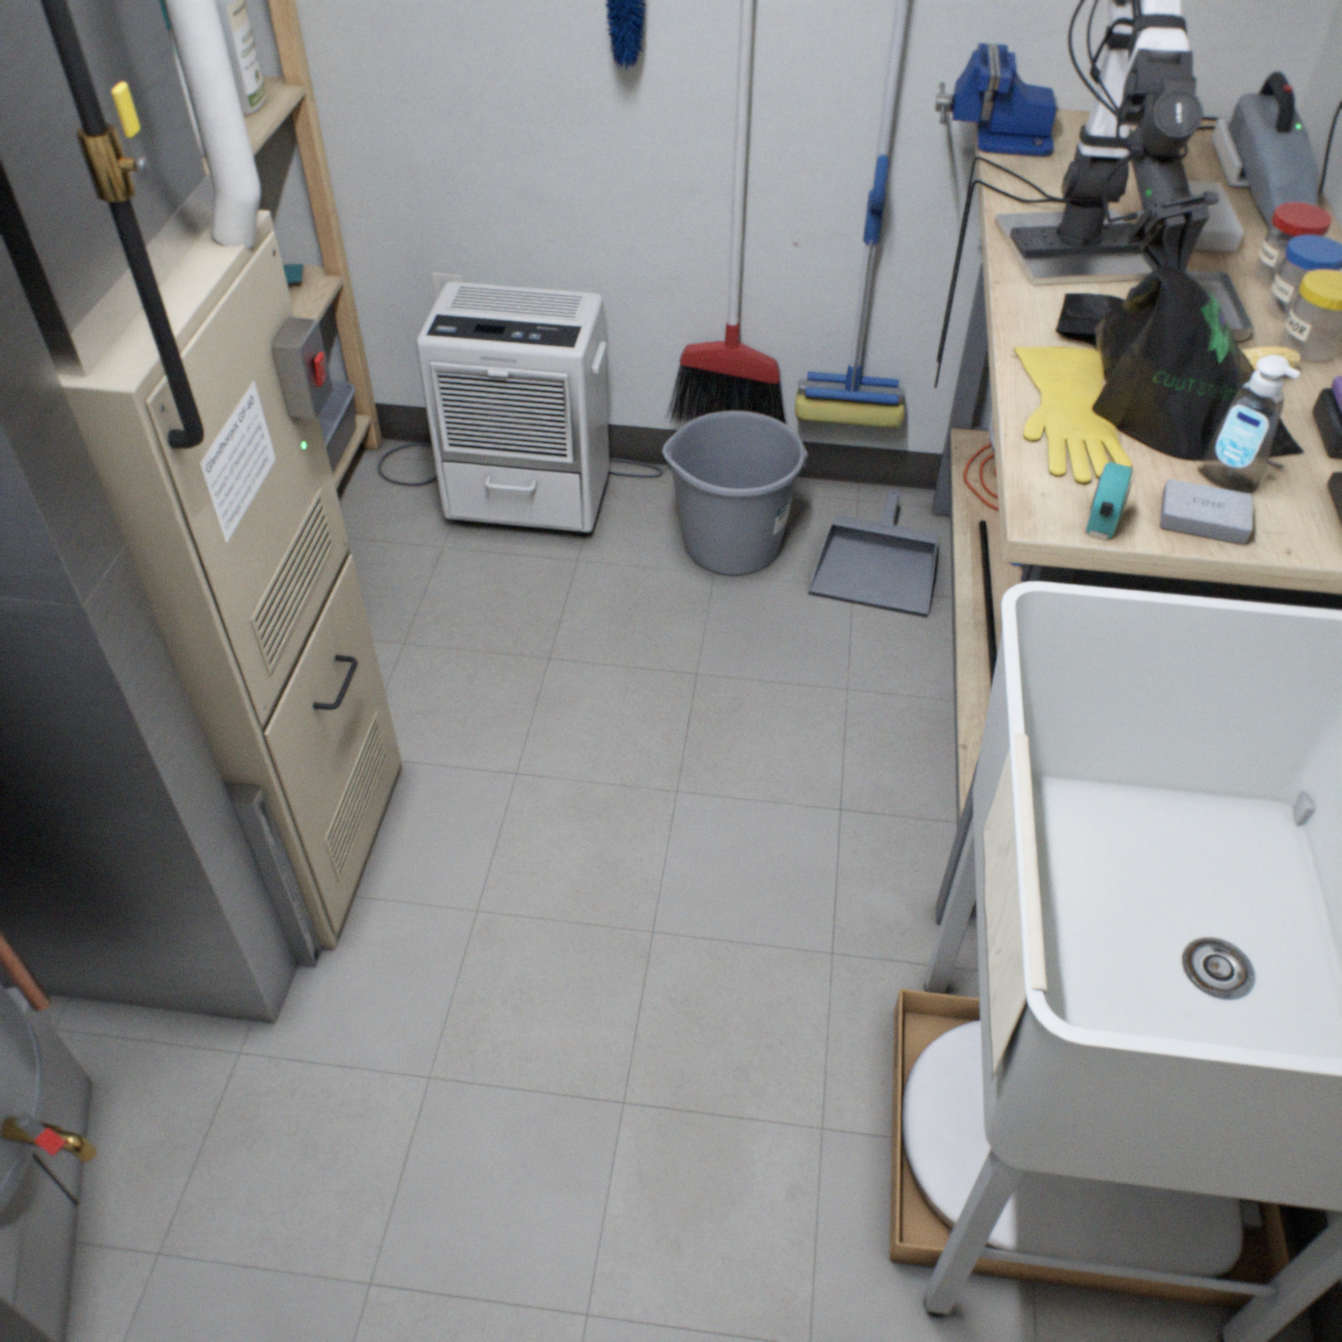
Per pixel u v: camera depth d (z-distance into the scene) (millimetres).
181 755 1594
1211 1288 1564
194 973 1917
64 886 1776
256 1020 2008
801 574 2764
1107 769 1658
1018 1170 1356
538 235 2640
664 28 2311
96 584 1360
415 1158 1863
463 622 2642
